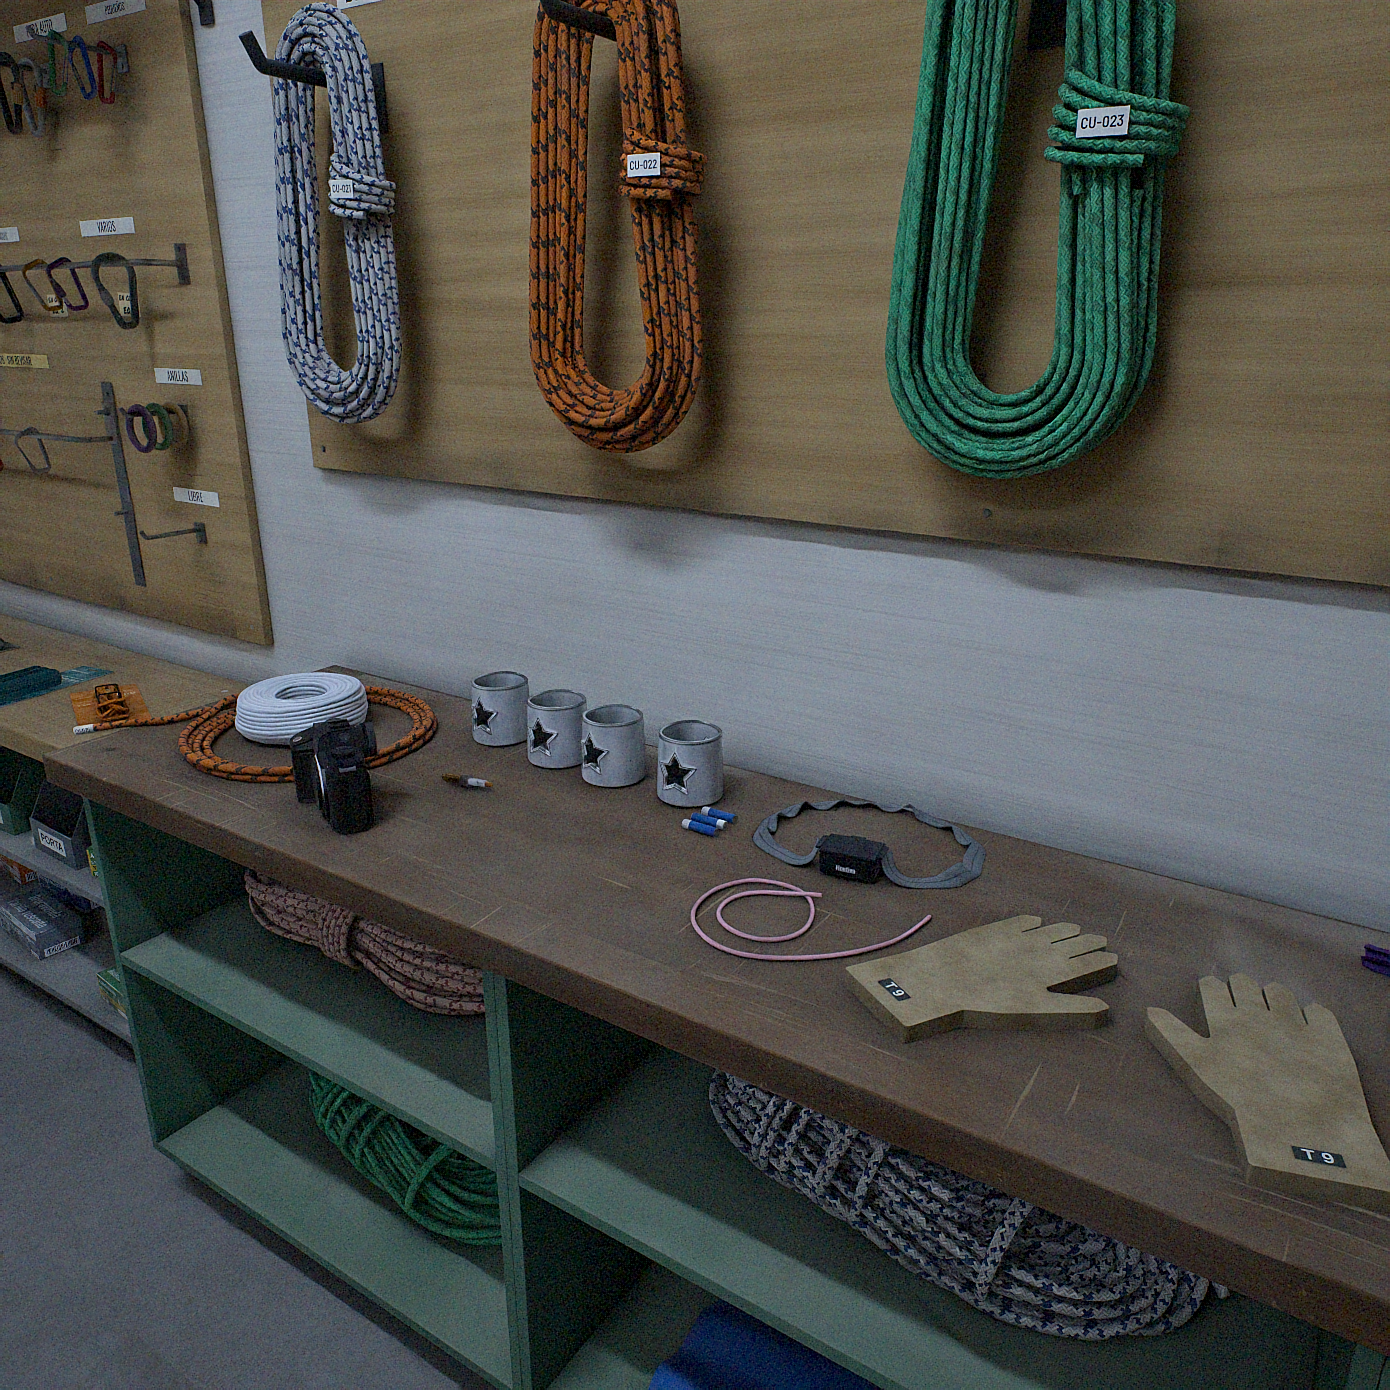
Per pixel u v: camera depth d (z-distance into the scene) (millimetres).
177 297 1734
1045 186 987
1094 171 880
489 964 997
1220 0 877
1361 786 996
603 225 1258
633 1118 1194
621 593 1419
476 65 1294
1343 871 1025
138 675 1965
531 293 1218
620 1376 1257
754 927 1002
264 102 1533
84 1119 1810
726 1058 861
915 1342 933
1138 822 1121
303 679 1506
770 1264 1009
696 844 1161
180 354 1771
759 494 1242
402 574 1647
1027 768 1173
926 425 1032
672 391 1175
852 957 955
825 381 1158
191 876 1576
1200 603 1030
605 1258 1304
